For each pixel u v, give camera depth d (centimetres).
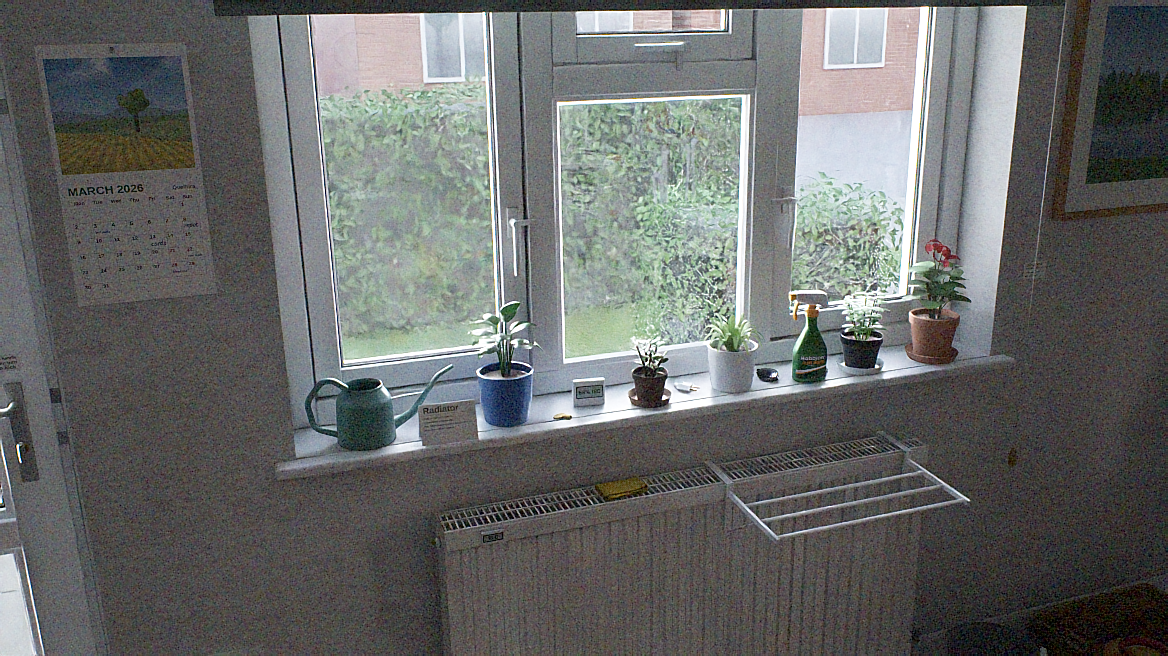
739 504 218.4
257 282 190.8
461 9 183.9
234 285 189.5
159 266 183.7
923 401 254.5
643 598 224.6
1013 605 286.3
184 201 182.1
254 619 209.1
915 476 242.2
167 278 184.7
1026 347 261.3
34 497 201.0
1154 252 267.6
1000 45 242.1
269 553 206.3
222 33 177.1
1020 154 243.7
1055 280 258.5
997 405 263.4
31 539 203.1
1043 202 250.2
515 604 213.6
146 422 190.8
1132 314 271.1
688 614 230.9
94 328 183.2
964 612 280.3
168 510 196.8
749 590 234.8
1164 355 279.5
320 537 209.1
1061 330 263.9
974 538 273.8
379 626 219.4
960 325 267.2
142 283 183.5
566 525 212.6
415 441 210.5
